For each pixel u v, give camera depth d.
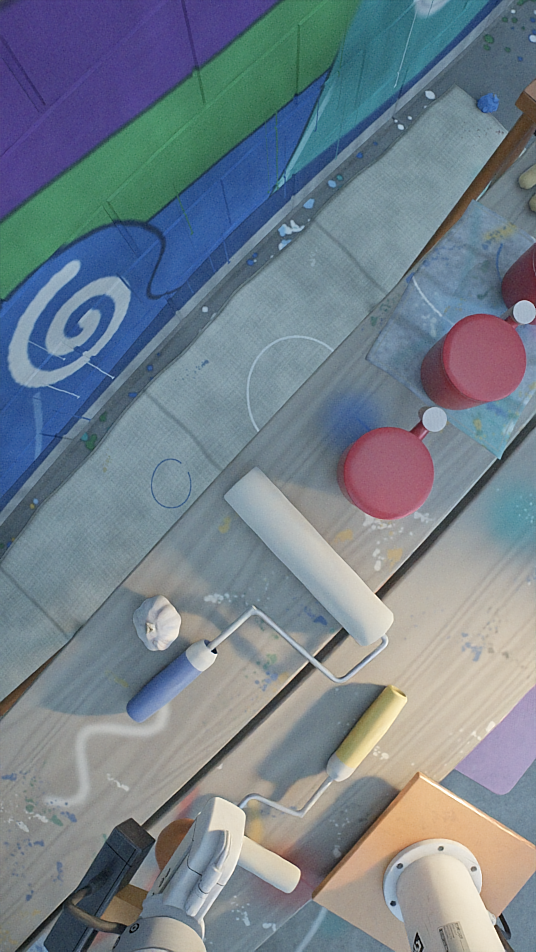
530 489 0.616
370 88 1.047
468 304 0.615
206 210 0.941
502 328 0.495
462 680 0.615
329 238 1.286
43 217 0.610
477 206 0.615
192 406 1.286
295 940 1.285
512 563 0.615
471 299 0.615
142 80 0.556
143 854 0.377
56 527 1.285
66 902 0.330
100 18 0.451
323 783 0.598
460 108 1.287
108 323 0.980
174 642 0.615
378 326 0.616
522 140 0.791
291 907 0.615
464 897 0.506
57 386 0.999
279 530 0.564
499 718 0.615
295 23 0.681
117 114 0.570
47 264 0.692
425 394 0.614
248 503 0.565
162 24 0.512
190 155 0.757
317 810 0.615
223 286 1.287
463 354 0.494
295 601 0.615
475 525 0.616
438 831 0.584
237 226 1.107
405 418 0.616
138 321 1.091
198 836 0.393
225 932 0.615
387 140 1.288
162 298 1.093
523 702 1.258
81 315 0.874
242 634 0.615
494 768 1.258
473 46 1.289
